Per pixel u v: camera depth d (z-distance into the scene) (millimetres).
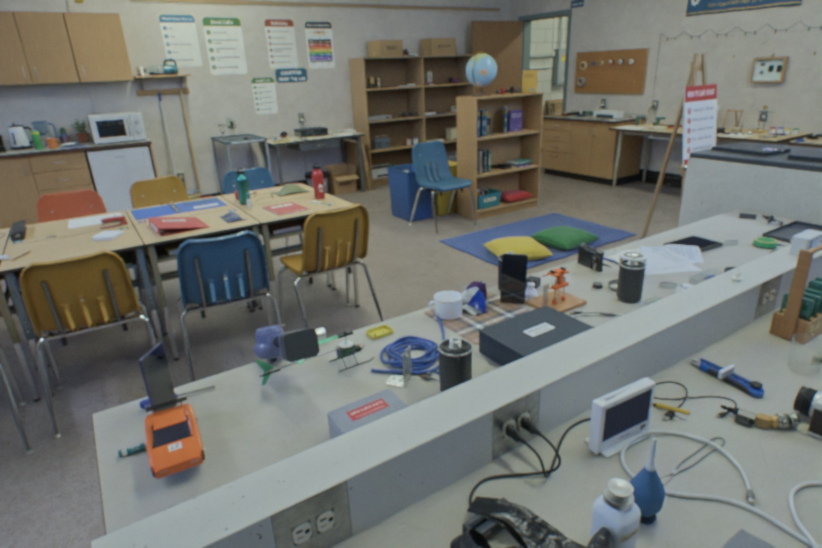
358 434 904
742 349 1343
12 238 2758
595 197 6043
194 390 1250
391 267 4159
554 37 8599
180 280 2374
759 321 1481
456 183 4920
